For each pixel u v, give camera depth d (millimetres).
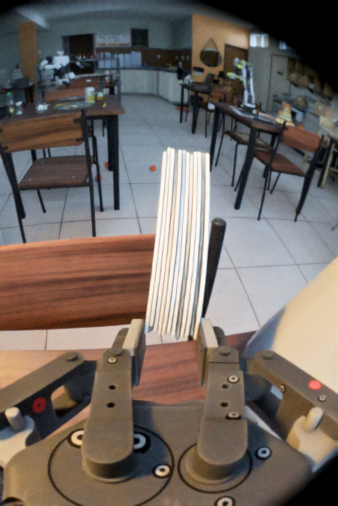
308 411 57
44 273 369
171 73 4860
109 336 1168
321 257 1500
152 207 1873
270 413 79
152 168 2276
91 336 1170
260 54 3624
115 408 67
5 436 67
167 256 147
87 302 408
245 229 1699
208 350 107
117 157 1547
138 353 118
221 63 4453
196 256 140
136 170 2326
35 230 1720
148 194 2005
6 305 401
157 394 274
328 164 2155
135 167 2375
